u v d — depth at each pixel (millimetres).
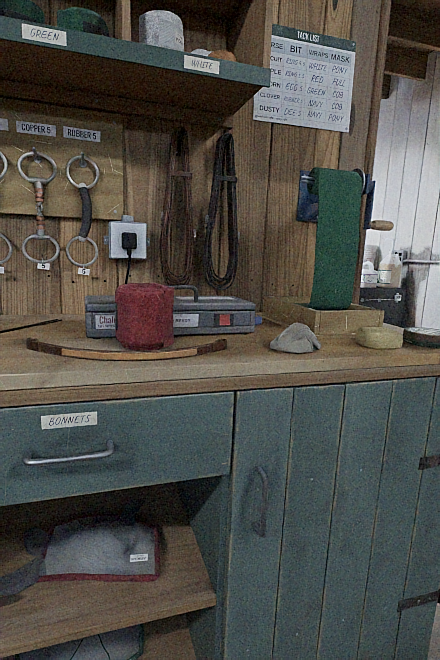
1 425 537
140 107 944
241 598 720
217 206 1015
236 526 685
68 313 1007
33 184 911
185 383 603
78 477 584
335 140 1135
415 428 769
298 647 789
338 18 1069
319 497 730
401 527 811
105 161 947
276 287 1169
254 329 904
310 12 1044
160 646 918
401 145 3283
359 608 819
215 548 729
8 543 838
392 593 842
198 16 965
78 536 806
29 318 926
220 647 752
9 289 955
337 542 764
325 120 1109
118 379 571
